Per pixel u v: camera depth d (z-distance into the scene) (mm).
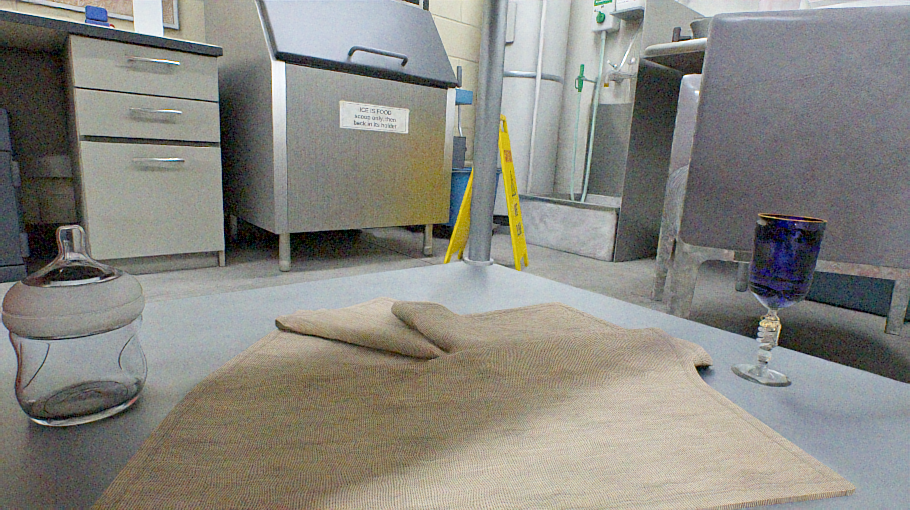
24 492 263
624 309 653
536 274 1907
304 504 260
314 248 2155
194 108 1588
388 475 287
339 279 721
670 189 1338
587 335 452
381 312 570
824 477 309
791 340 1321
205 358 436
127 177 1506
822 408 408
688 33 2258
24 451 296
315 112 1640
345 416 347
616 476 298
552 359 421
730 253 941
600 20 2694
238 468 286
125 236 1532
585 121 2953
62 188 1866
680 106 1493
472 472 294
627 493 283
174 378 397
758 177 889
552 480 291
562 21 2701
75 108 1409
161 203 1578
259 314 555
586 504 272
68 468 284
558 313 607
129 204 1522
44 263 1665
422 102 1910
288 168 1617
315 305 598
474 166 843
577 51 2952
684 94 1479
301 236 2420
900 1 1807
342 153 1732
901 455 345
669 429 354
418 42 1930
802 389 442
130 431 322
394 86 1816
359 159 1780
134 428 326
